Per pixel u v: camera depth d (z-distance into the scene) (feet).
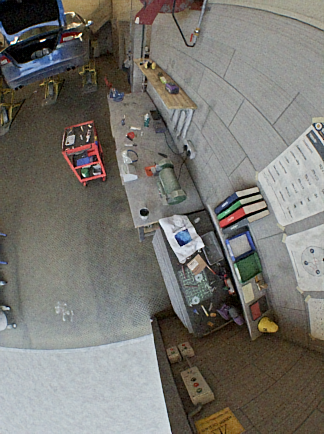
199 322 3.063
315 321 1.229
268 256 2.281
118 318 5.373
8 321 4.091
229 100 2.099
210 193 3.811
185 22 1.767
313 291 1.357
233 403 0.982
